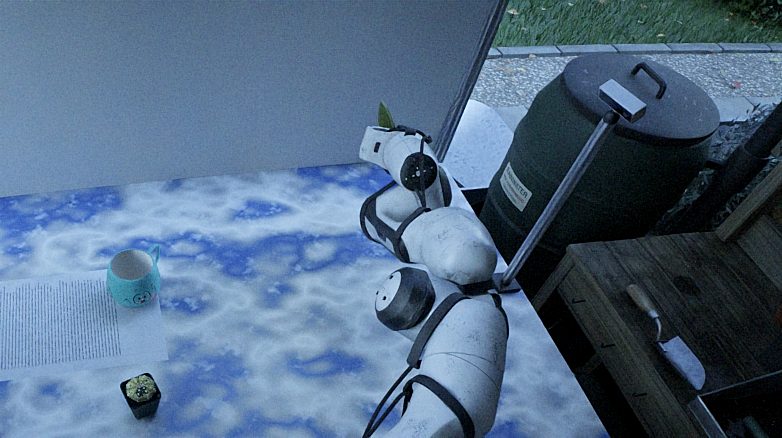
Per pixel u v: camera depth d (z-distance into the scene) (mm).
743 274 1455
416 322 854
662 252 1492
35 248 1444
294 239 1468
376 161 1191
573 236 1636
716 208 1537
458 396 724
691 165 1430
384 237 1087
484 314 765
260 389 1222
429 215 976
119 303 1303
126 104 1383
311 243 1461
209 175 1601
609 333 1419
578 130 1467
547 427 1178
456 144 2378
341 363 1260
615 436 1771
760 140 1369
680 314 1375
